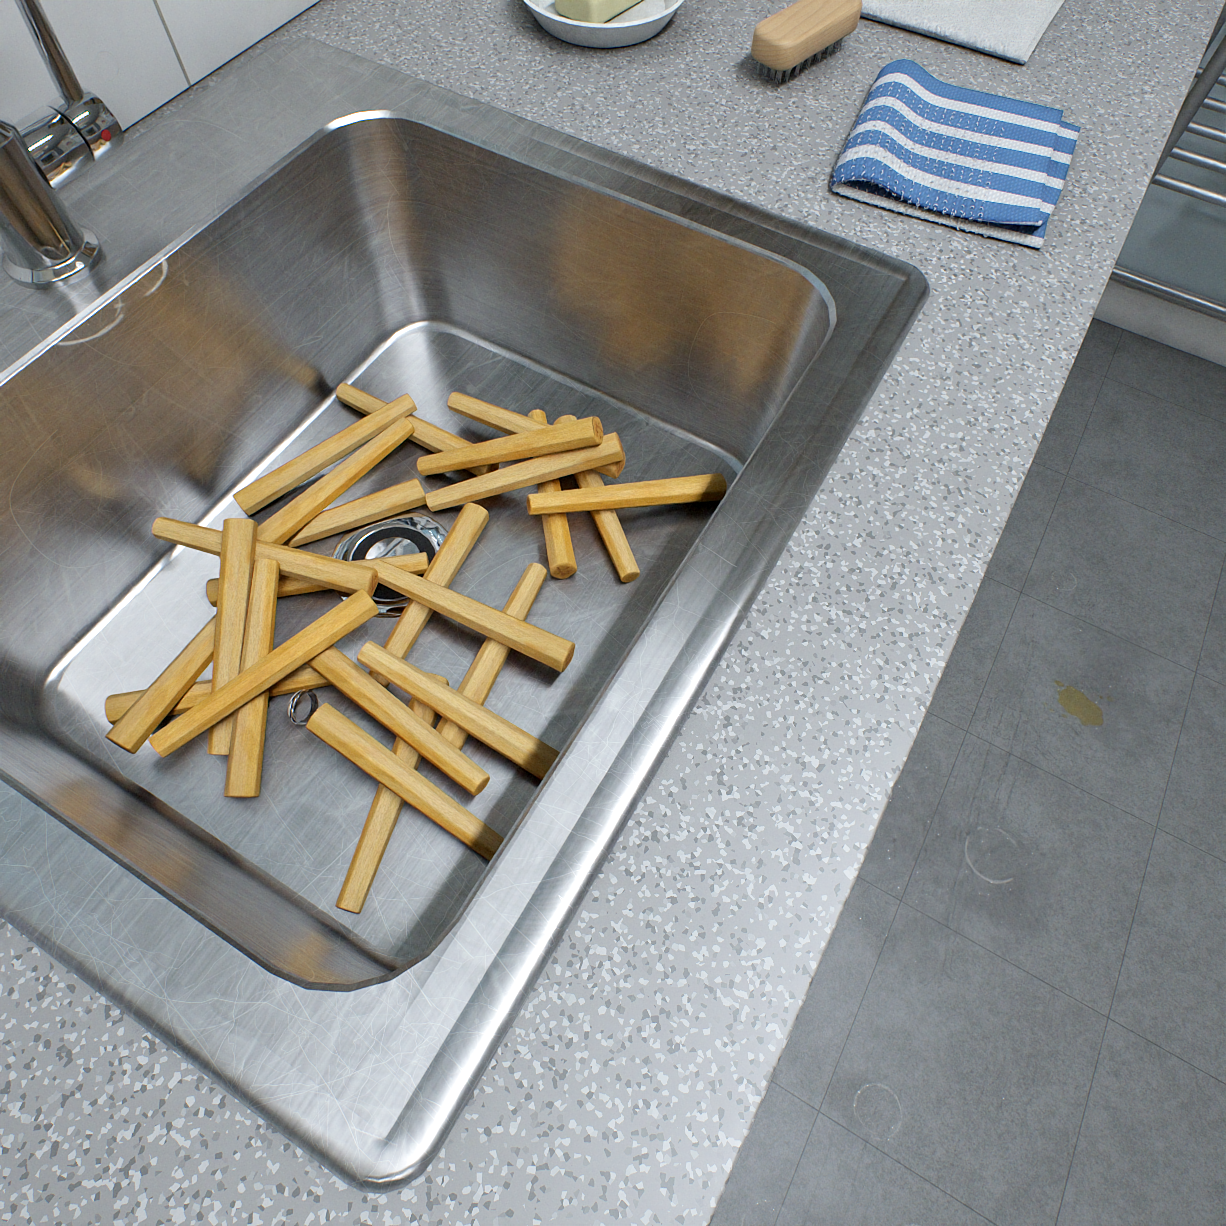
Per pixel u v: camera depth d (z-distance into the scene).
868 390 0.446
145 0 0.521
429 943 0.467
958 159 0.535
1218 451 1.619
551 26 0.600
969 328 0.476
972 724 1.329
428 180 0.596
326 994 0.298
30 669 0.524
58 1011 0.296
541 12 0.591
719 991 0.304
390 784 0.480
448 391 0.669
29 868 0.317
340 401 0.661
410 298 0.681
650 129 0.563
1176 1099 1.080
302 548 0.593
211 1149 0.277
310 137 0.547
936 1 0.633
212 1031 0.290
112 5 0.506
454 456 0.602
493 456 0.589
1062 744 1.316
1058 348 0.469
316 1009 0.296
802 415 0.437
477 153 0.556
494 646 0.540
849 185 0.530
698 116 0.571
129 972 0.299
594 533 0.605
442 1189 0.273
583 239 0.564
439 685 0.503
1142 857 1.232
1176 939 1.177
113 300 0.474
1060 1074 1.091
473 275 0.645
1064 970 1.153
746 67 0.602
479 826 0.480
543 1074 0.289
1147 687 1.368
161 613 0.565
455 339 0.697
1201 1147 1.055
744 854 0.328
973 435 0.436
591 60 0.602
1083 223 0.524
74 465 0.496
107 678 0.541
